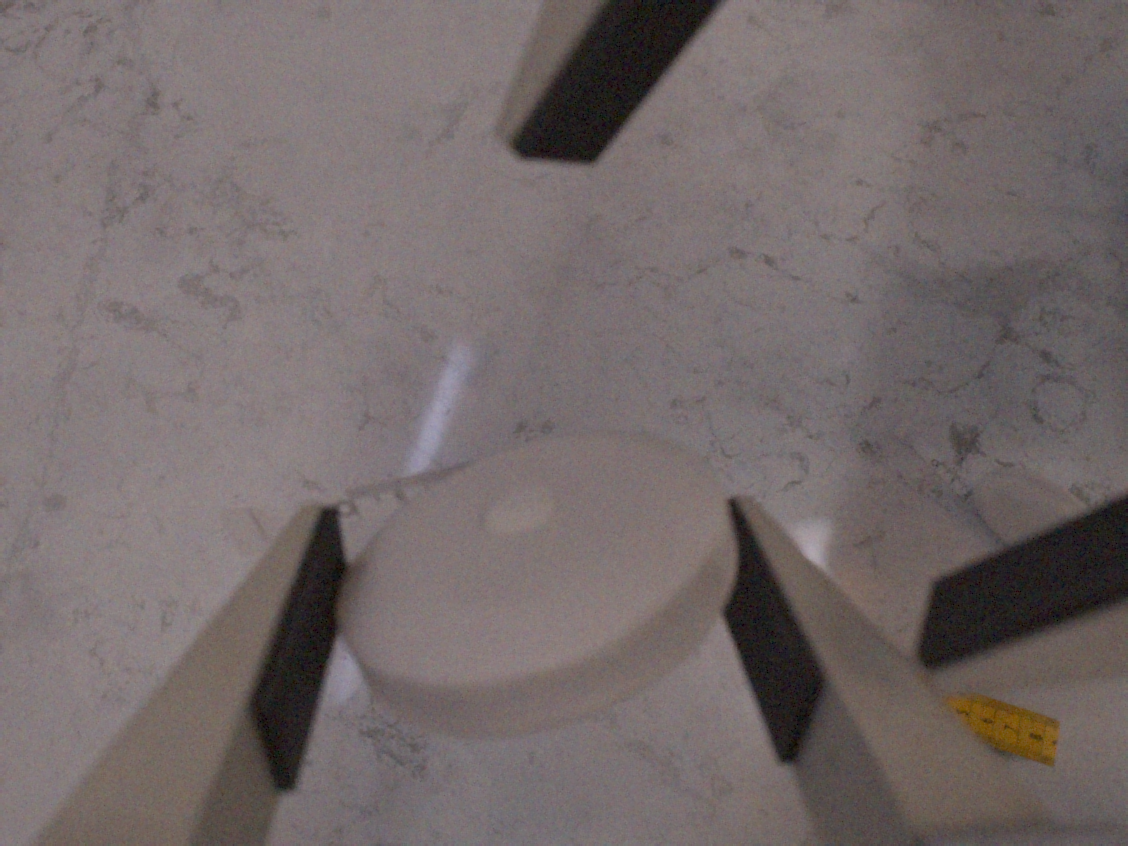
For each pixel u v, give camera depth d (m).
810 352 0.345
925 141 0.374
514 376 0.346
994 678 0.056
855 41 0.393
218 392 0.349
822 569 0.317
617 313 0.353
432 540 0.089
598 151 0.078
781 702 0.076
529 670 0.066
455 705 0.070
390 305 0.359
